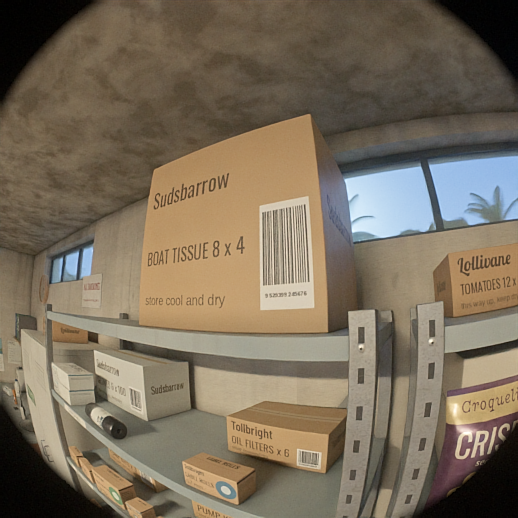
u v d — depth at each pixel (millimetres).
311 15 422
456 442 217
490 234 577
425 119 727
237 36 489
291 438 497
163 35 454
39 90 485
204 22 436
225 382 892
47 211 1369
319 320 399
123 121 749
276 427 523
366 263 754
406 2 327
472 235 608
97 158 932
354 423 274
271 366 826
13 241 1942
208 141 923
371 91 657
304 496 349
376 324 297
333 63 570
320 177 461
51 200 1230
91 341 1386
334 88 664
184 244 554
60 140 758
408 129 754
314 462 454
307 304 413
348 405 284
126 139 849
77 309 1567
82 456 670
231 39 497
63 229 1731
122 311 1262
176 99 693
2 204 1138
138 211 1352
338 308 466
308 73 614
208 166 572
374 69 569
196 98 700
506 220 608
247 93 695
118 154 933
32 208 1287
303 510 301
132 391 760
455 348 241
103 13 331
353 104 724
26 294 2398
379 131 805
